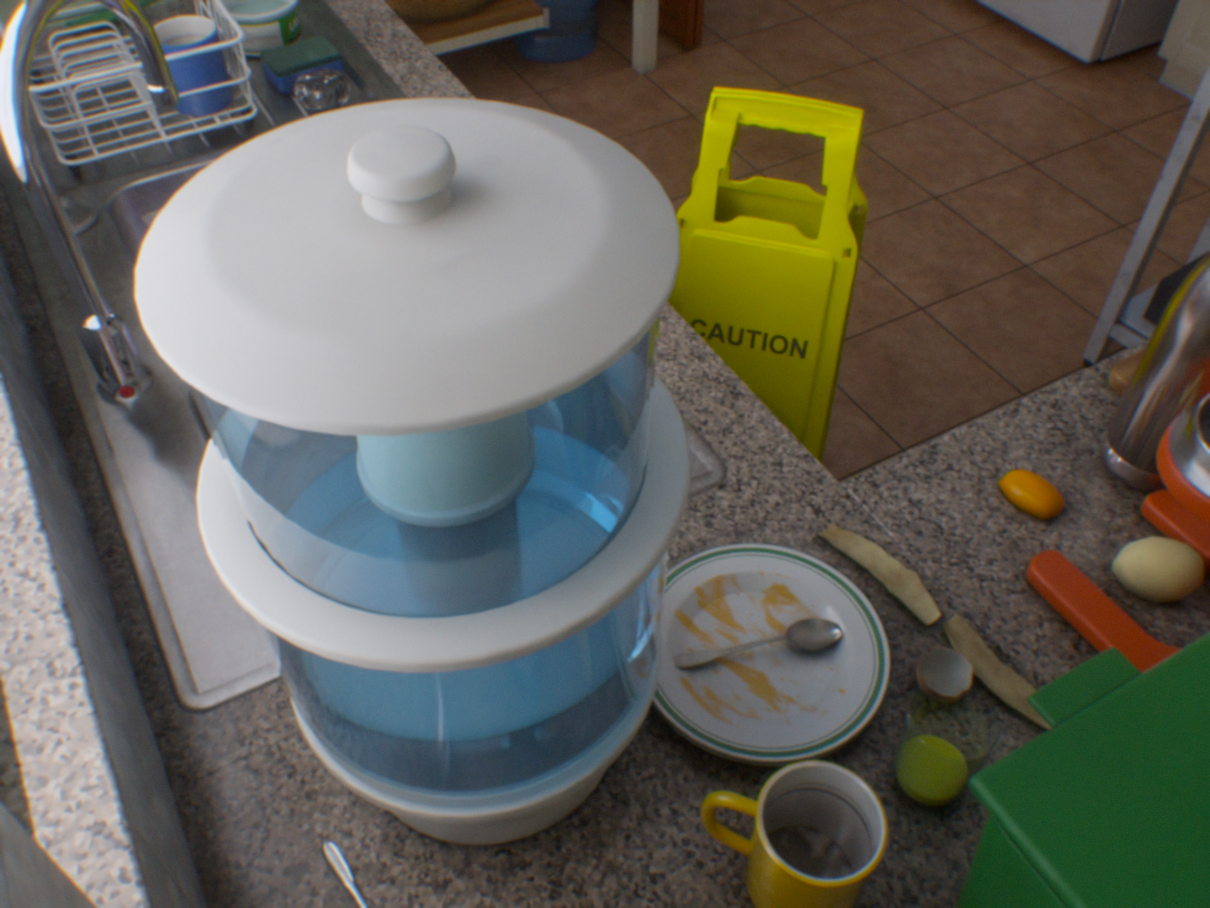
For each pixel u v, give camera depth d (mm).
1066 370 2420
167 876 632
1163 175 2072
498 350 433
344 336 432
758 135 3080
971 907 660
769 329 1500
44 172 900
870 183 2917
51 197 913
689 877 750
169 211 508
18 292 1181
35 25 859
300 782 797
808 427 1582
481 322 438
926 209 2836
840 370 2420
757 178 1488
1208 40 3038
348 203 484
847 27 3520
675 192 2889
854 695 822
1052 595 887
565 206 489
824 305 1455
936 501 979
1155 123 3122
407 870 753
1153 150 3026
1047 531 956
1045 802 572
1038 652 872
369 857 759
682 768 805
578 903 738
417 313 440
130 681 818
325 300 445
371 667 524
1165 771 584
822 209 1509
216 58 1349
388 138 474
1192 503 762
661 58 3384
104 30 1589
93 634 731
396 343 430
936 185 2911
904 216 2815
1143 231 2159
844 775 701
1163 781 580
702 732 799
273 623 533
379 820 778
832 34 3488
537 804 670
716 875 751
